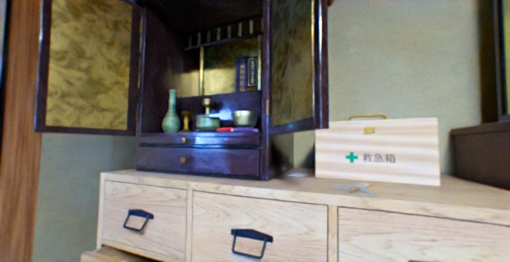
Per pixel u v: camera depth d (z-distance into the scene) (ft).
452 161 2.249
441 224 1.069
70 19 1.877
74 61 1.886
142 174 1.996
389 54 2.525
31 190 3.125
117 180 1.976
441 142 2.292
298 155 2.864
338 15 2.770
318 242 1.281
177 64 2.809
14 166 2.968
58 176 3.419
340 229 1.240
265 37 1.776
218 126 2.199
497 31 1.972
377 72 2.562
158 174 2.014
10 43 3.023
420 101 2.383
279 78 1.487
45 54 1.750
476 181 1.892
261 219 1.425
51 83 1.768
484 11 2.229
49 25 1.775
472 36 2.251
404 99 2.442
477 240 1.017
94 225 3.916
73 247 3.608
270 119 1.663
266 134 1.724
